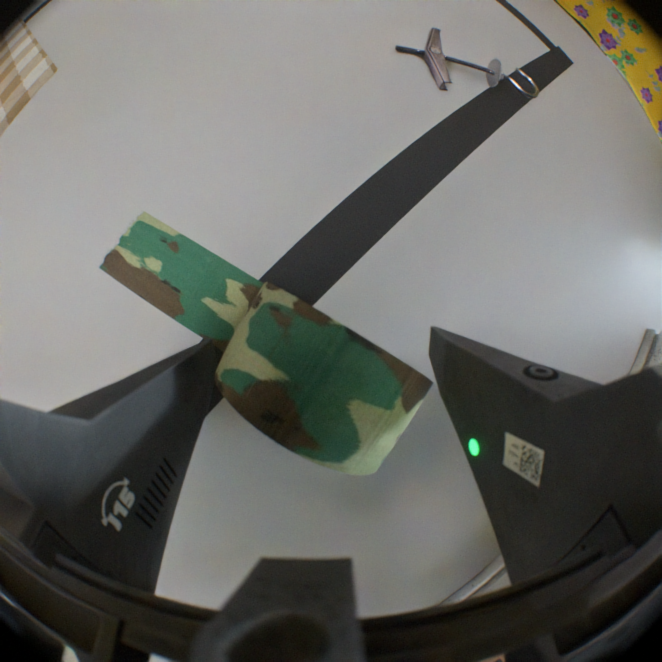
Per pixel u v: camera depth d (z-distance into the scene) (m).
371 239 0.139
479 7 0.137
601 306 0.169
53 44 0.087
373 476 0.149
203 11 0.110
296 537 0.146
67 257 0.116
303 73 0.127
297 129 0.129
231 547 0.141
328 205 0.135
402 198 0.140
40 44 0.081
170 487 0.067
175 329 0.129
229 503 0.138
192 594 0.139
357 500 0.149
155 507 0.059
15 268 0.109
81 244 0.117
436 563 0.164
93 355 0.122
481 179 0.146
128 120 0.114
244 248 0.131
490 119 0.144
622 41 0.123
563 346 0.164
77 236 0.116
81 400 0.053
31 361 0.115
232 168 0.127
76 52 0.096
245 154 0.127
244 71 0.122
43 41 0.082
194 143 0.122
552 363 0.163
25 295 0.112
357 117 0.133
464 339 0.082
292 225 0.133
